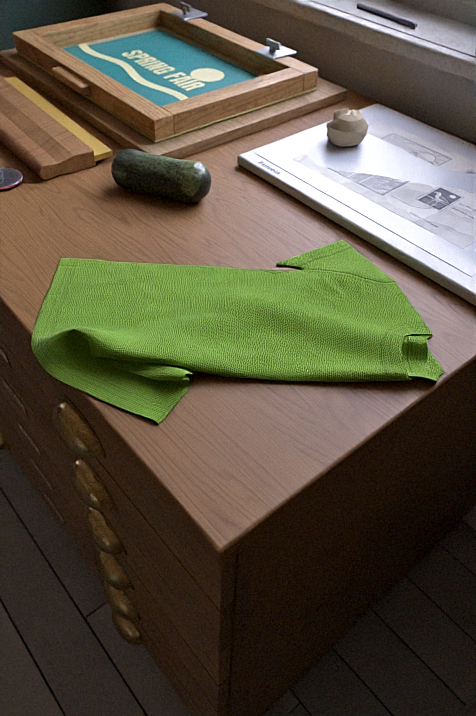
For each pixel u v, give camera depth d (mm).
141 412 556
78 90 977
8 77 1108
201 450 531
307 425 555
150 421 553
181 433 544
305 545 643
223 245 754
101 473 724
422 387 593
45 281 693
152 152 884
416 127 973
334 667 1196
